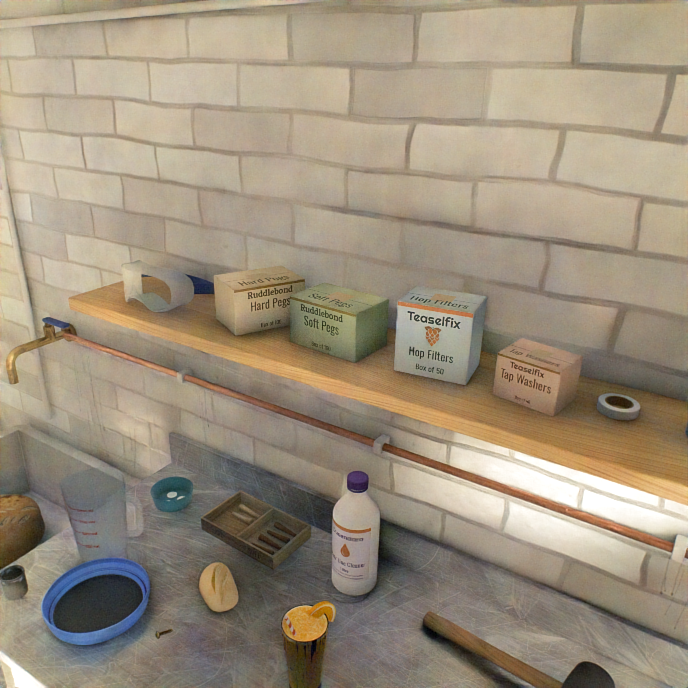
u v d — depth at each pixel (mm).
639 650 1039
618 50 791
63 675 1021
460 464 1125
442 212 987
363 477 1126
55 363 1736
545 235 914
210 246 1277
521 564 1125
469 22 874
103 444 1740
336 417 1247
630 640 1042
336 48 992
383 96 976
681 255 828
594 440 783
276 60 1056
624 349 907
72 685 1005
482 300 915
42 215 1545
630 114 807
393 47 942
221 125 1162
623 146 823
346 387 916
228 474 1466
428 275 1036
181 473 1528
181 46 1152
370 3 939
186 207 1277
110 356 1587
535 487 1059
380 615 1145
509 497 1093
